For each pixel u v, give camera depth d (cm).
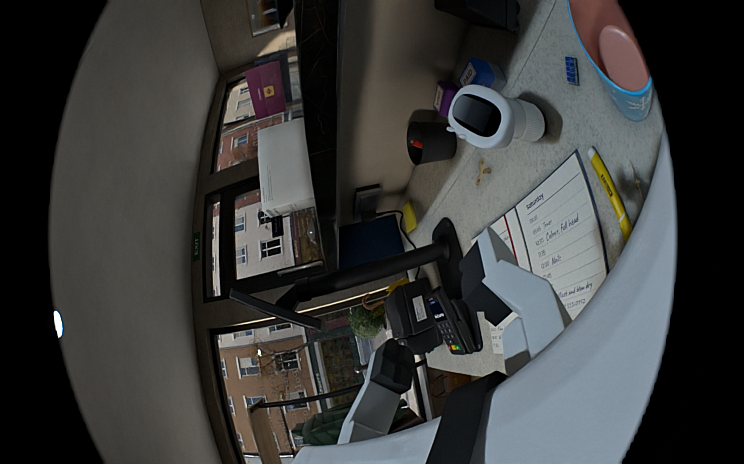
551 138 19.7
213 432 128.1
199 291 168.8
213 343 164.1
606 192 11.2
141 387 60.9
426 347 61.3
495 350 37.1
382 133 51.0
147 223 105.8
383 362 8.9
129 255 79.3
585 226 15.6
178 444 74.2
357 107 42.4
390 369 8.9
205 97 217.4
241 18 203.2
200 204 195.0
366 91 39.5
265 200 43.9
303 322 34.7
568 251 19.0
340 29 16.4
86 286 28.6
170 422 77.3
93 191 38.7
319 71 18.0
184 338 135.9
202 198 197.3
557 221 20.7
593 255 14.3
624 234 8.5
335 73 18.7
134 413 43.3
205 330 159.3
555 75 15.5
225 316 166.8
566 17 9.0
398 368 9.2
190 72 164.9
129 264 78.3
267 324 178.8
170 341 113.5
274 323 180.0
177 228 154.6
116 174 63.9
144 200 102.1
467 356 49.6
